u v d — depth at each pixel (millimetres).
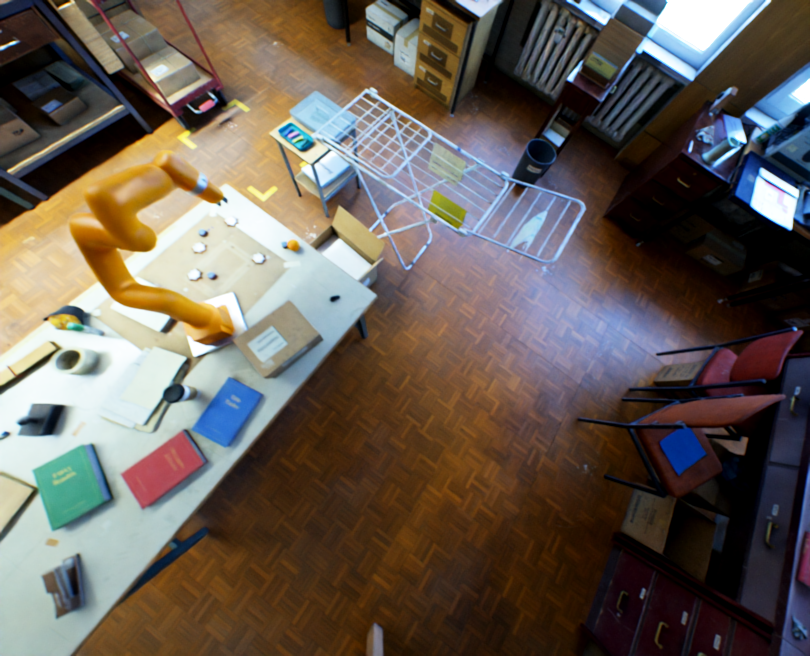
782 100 1907
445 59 2199
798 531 1114
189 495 877
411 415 1768
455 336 1958
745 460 1589
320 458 1628
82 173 1895
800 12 1585
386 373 1818
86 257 661
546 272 2217
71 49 1896
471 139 2496
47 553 793
